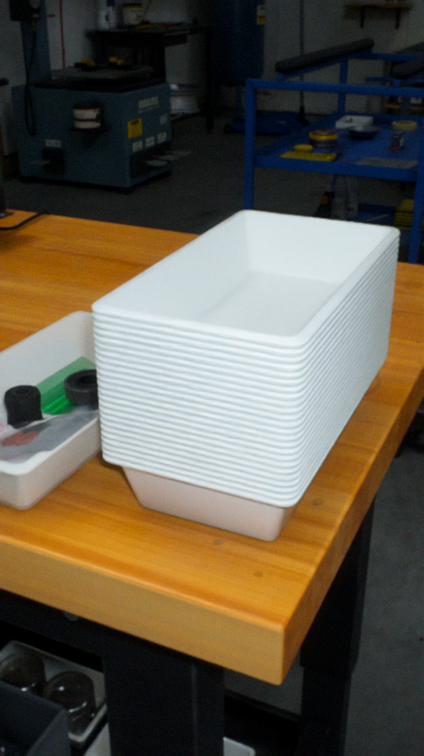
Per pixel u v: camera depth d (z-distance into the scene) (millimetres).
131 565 472
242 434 445
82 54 6013
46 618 594
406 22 7116
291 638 446
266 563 473
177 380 448
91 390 624
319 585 487
